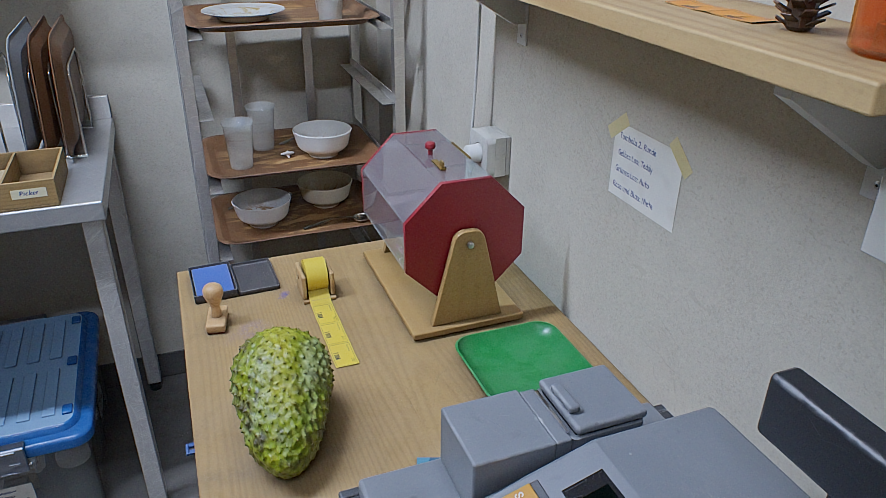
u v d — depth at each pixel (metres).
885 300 0.632
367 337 1.123
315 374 0.877
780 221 0.733
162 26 1.814
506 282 1.282
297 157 1.811
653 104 0.900
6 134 1.707
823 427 0.505
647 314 0.984
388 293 1.215
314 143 1.754
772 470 0.617
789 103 0.539
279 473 0.814
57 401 1.647
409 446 0.908
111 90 1.835
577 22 1.035
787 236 0.728
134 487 1.830
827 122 0.548
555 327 1.115
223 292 1.211
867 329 0.654
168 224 2.042
